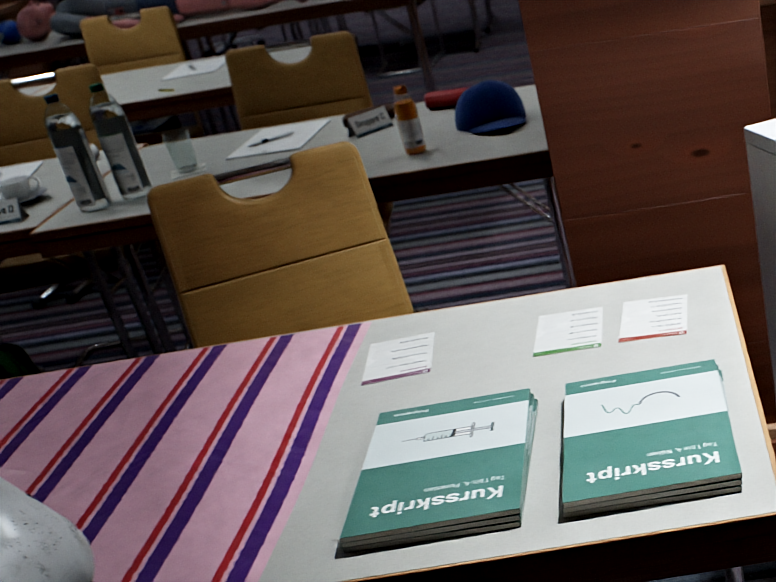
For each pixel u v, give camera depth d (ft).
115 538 4.453
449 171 8.684
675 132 7.339
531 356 5.457
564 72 7.073
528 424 4.753
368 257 7.066
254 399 5.420
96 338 13.030
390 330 5.959
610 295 5.998
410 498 4.300
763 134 6.095
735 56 7.135
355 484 4.597
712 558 4.131
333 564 4.112
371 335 5.932
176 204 6.538
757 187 6.367
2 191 9.219
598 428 4.596
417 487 4.365
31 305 14.364
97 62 15.168
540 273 13.021
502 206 15.411
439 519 4.146
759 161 6.232
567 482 4.262
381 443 4.713
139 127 19.421
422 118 10.166
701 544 4.084
